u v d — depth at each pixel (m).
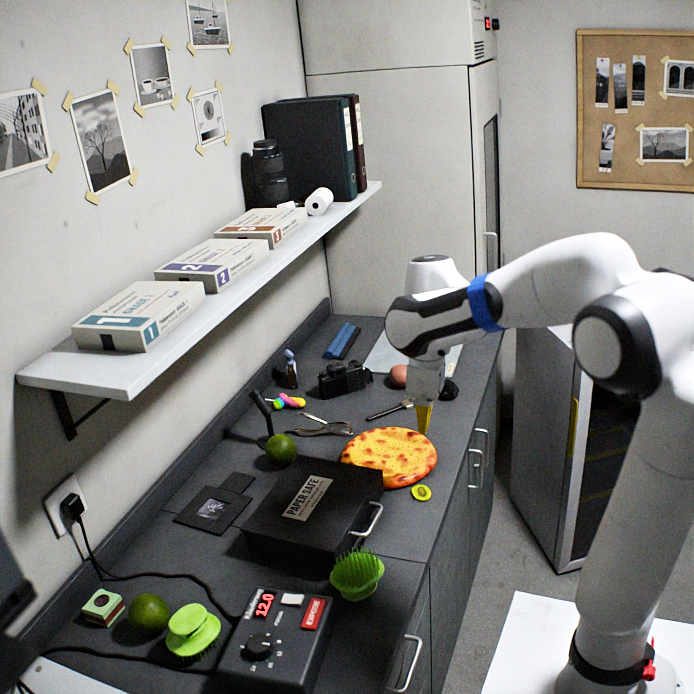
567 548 2.029
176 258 1.268
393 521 1.250
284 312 1.887
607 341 0.646
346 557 1.162
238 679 0.893
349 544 1.169
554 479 2.014
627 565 0.721
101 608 1.059
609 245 0.726
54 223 1.023
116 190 1.162
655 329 0.640
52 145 0.997
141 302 1.067
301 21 1.795
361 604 1.068
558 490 1.993
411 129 1.840
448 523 1.442
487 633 1.920
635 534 0.721
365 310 2.183
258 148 1.528
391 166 1.916
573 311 0.775
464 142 1.803
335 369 1.658
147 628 1.006
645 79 2.030
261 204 1.587
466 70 1.703
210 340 1.522
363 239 2.064
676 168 2.129
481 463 1.618
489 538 2.302
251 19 1.553
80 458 1.126
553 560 2.116
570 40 2.071
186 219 1.387
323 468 1.322
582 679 0.896
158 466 1.357
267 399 1.690
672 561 0.721
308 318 2.023
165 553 1.226
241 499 1.349
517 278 0.828
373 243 2.058
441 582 1.437
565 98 2.175
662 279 0.706
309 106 1.593
